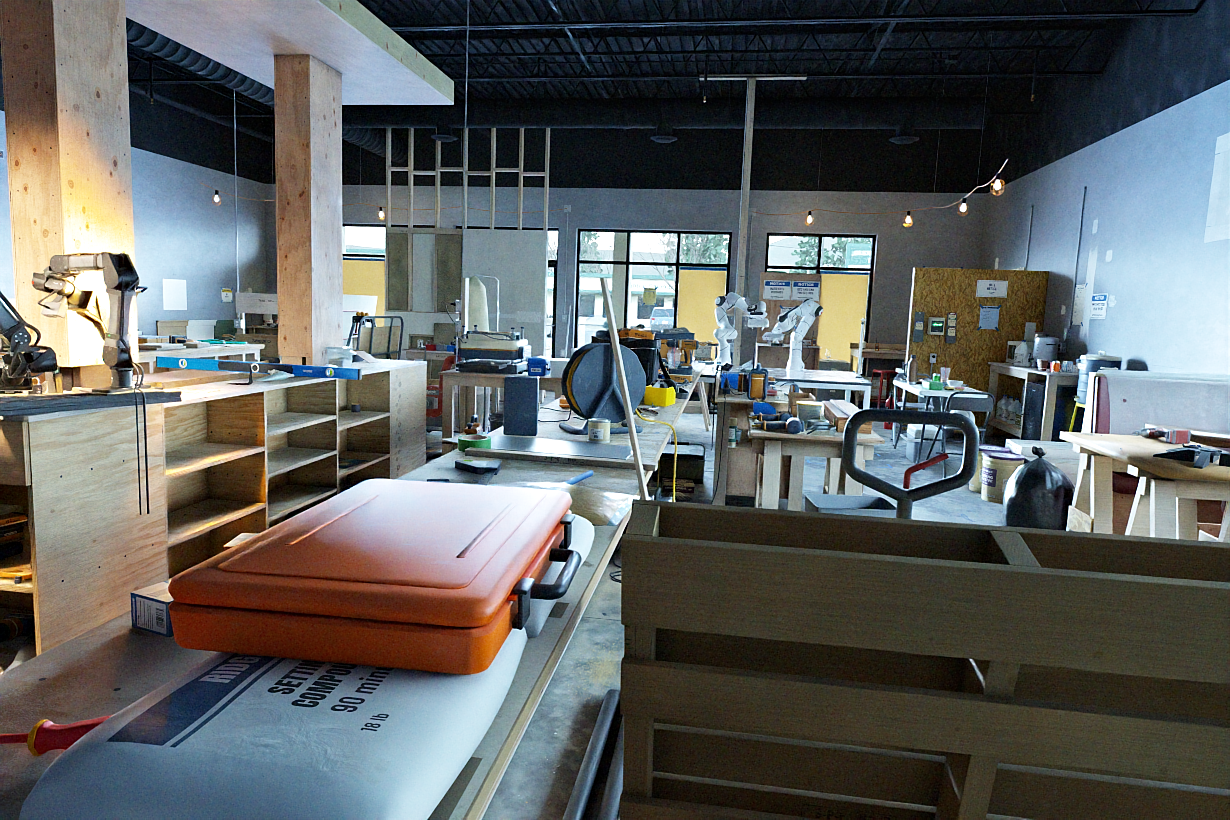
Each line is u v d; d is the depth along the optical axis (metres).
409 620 0.760
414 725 0.680
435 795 0.652
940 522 1.087
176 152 11.588
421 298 11.502
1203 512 5.032
